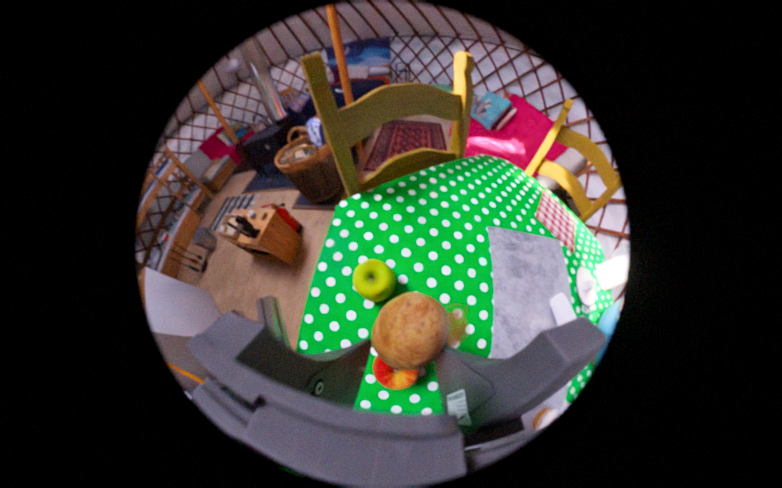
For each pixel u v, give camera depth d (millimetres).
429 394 198
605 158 200
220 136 1752
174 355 320
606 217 608
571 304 215
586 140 246
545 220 321
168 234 1126
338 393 55
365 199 391
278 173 1722
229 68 862
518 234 314
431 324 77
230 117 1985
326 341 254
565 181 438
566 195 1170
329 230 359
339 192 1422
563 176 436
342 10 732
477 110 1289
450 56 1515
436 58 1667
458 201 369
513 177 406
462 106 327
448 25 887
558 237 295
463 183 397
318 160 1007
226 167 1832
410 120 2081
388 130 1941
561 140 350
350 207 383
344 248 336
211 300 993
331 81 2220
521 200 362
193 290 843
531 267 275
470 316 254
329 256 330
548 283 251
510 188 384
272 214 876
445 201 371
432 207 366
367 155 1678
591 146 238
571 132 288
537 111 734
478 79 1581
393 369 186
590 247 267
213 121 1717
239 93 1750
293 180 1093
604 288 191
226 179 2012
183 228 1304
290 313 981
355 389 77
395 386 168
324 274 313
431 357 77
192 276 1171
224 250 1283
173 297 544
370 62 2080
